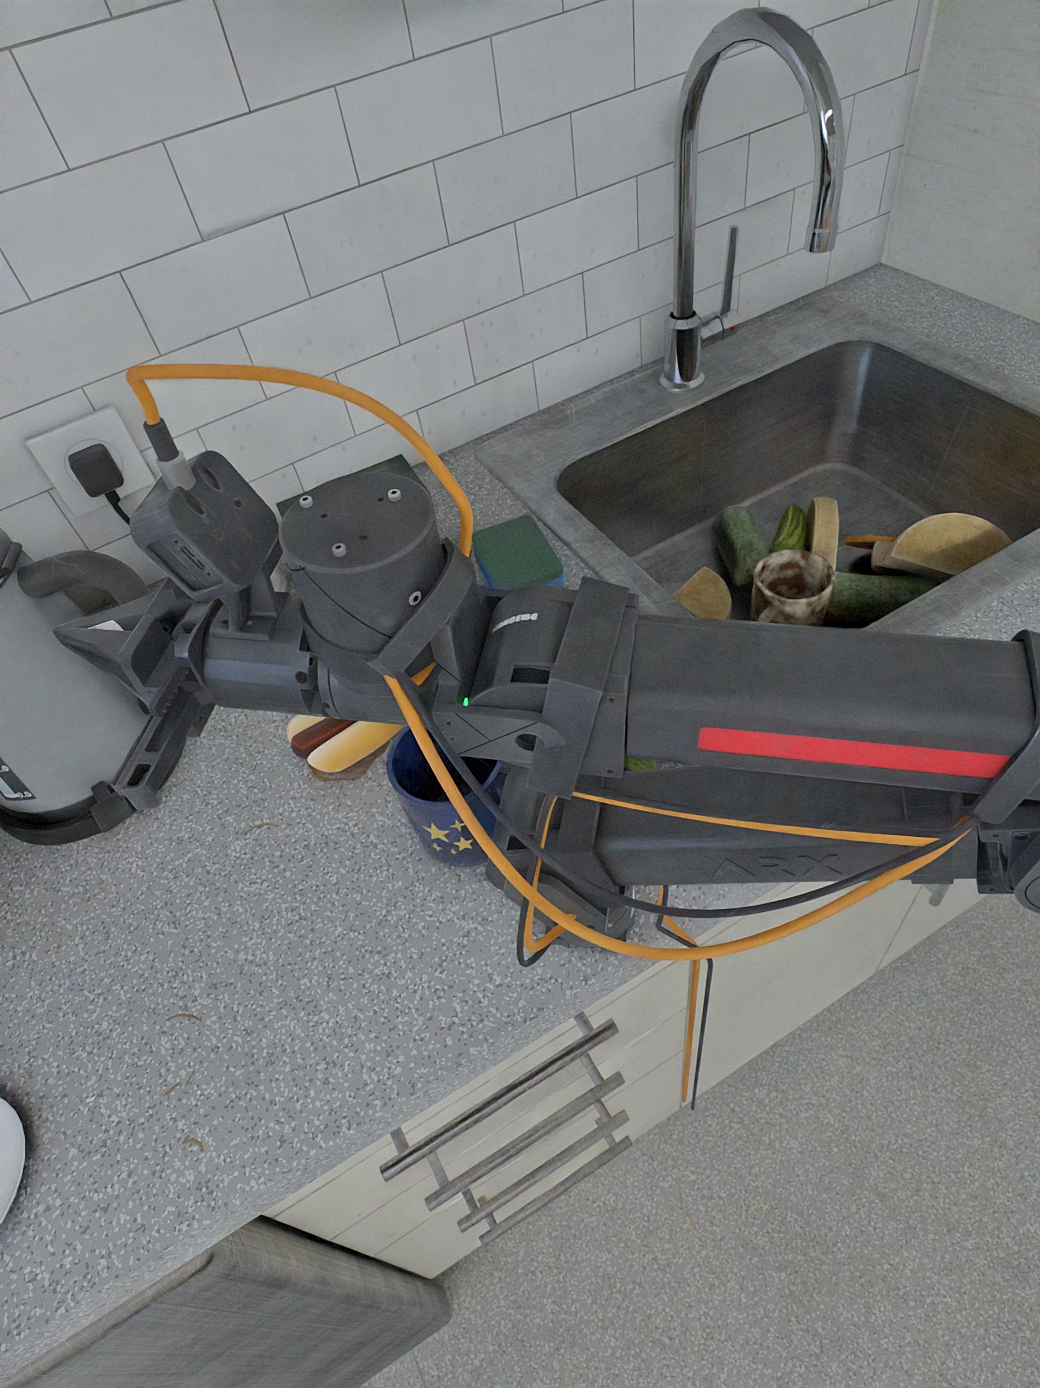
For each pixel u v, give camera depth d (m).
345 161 0.699
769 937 0.342
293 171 0.684
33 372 0.685
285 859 0.619
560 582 0.744
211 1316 0.581
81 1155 0.501
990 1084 1.245
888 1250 1.134
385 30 0.653
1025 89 0.853
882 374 0.977
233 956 0.573
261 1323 0.657
